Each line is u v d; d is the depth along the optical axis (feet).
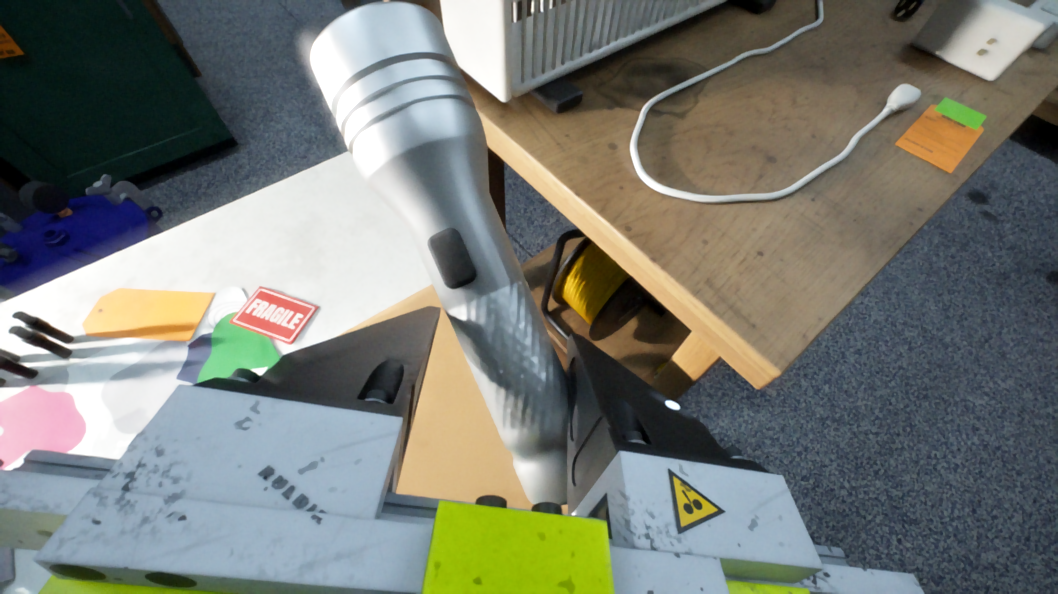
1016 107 1.687
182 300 1.531
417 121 0.399
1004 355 4.321
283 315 1.515
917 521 3.492
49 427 1.292
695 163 1.443
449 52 0.439
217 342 1.455
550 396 0.454
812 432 3.836
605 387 0.409
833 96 1.676
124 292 1.543
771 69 1.756
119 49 4.046
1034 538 3.462
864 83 1.731
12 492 0.232
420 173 0.413
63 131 4.185
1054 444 3.868
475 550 0.207
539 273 3.733
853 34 1.930
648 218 1.306
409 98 0.397
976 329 4.467
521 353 0.444
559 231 4.924
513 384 0.445
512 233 4.881
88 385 1.362
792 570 0.289
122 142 4.540
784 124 1.572
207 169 5.205
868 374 4.152
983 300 4.662
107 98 4.227
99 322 1.476
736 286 1.189
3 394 1.342
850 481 3.632
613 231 1.285
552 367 0.464
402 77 0.396
